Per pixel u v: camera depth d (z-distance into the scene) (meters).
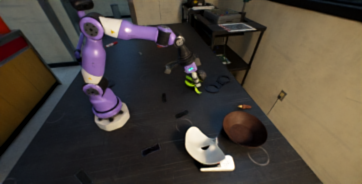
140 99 0.763
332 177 1.052
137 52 1.214
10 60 1.593
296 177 0.466
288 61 1.285
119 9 5.550
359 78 0.839
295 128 1.304
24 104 1.686
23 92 1.693
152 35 0.405
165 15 2.499
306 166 0.492
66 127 0.629
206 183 0.456
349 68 0.877
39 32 2.323
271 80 1.513
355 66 0.849
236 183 0.455
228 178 0.466
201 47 1.279
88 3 0.608
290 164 0.498
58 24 2.305
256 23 1.502
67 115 0.682
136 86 0.850
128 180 0.465
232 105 0.720
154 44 1.345
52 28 2.318
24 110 1.677
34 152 0.542
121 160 0.515
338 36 0.910
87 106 0.727
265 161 0.507
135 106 0.723
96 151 0.542
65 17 2.516
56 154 0.535
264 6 1.476
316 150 1.142
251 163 0.502
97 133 0.603
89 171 0.488
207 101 0.745
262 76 1.640
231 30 1.317
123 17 5.760
